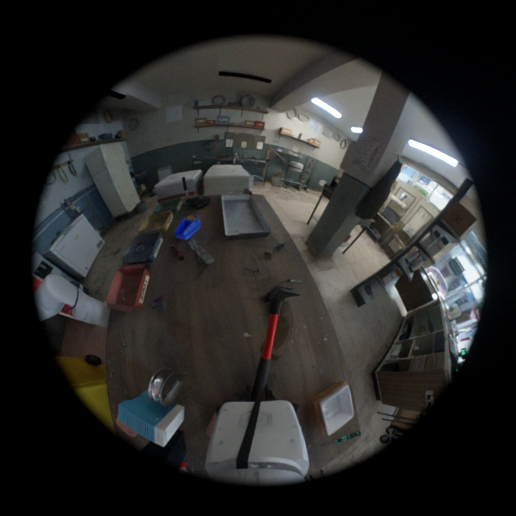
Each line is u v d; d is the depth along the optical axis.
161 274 0.263
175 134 1.560
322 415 0.072
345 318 1.077
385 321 1.039
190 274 0.285
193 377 0.135
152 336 0.161
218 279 0.292
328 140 2.468
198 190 1.114
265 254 0.372
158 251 0.307
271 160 3.198
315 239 1.577
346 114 0.943
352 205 0.882
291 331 0.236
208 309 0.240
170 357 0.147
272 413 0.057
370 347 0.807
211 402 0.106
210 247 0.354
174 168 2.472
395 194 1.725
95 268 0.728
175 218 0.428
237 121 1.820
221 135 2.111
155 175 2.328
